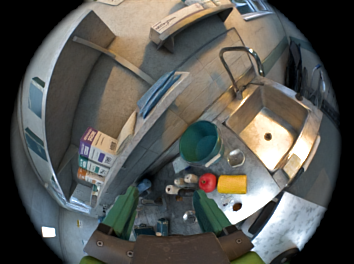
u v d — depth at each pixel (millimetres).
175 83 205
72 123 332
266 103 522
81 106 323
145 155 677
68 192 434
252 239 161
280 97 331
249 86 489
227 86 507
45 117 90
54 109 127
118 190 902
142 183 714
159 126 564
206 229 64
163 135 614
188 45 309
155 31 167
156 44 273
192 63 378
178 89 201
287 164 201
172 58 342
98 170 339
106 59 247
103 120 423
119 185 840
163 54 319
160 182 730
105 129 458
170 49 291
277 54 301
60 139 235
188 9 107
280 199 174
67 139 324
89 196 866
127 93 389
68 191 436
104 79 303
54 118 144
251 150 378
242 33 245
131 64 298
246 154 390
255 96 488
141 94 416
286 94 265
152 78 383
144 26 197
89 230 1355
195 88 473
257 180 302
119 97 387
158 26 151
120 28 166
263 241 114
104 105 379
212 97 535
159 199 512
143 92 413
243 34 250
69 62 85
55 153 202
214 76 448
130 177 797
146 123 232
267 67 414
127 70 321
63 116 208
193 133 551
